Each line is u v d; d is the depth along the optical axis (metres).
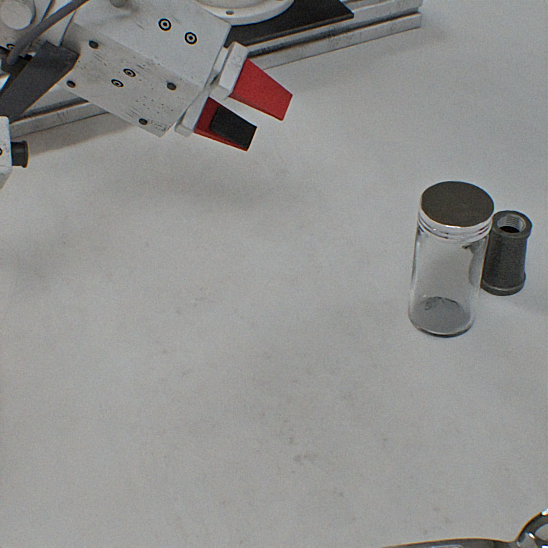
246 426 0.664
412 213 0.820
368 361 0.704
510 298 0.747
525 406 0.672
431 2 1.075
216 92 0.633
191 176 0.861
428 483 0.629
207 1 0.960
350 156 0.878
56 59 0.620
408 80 0.965
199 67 0.621
